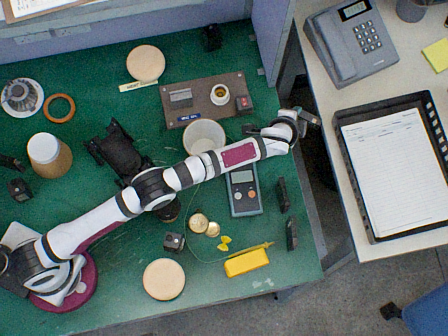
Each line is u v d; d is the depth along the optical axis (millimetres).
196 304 1689
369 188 1777
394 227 1751
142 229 1735
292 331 2415
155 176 1308
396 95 1854
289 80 2338
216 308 2432
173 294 1636
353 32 1845
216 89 1803
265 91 1840
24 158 1779
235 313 2428
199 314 2425
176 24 1844
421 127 1824
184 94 1761
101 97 1827
